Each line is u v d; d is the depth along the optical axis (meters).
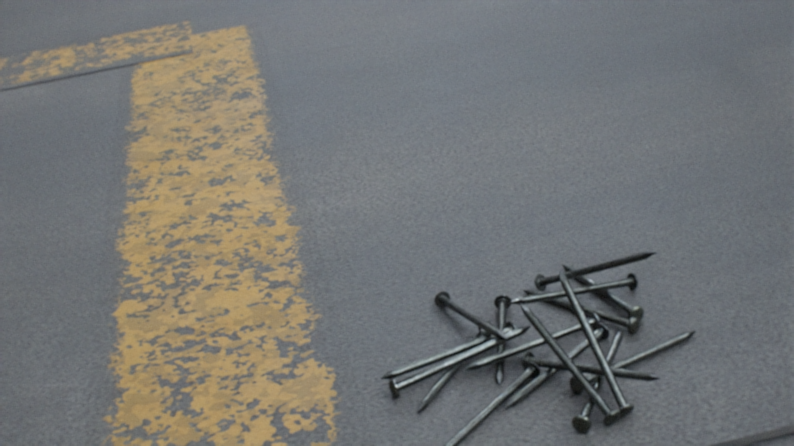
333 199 0.570
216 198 0.588
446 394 0.415
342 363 0.441
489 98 0.662
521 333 0.429
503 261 0.494
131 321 0.489
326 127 0.654
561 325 0.445
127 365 0.458
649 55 0.693
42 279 0.534
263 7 0.891
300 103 0.694
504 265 0.491
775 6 0.749
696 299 0.448
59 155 0.672
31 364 0.468
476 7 0.820
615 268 0.477
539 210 0.532
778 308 0.434
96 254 0.550
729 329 0.426
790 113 0.593
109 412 0.430
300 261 0.517
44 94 0.777
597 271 0.450
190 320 0.483
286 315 0.477
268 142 0.645
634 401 0.396
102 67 0.809
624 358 0.420
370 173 0.592
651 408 0.391
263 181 0.599
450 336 0.448
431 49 0.751
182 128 0.682
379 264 0.506
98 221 0.583
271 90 0.720
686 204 0.518
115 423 0.423
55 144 0.689
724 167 0.546
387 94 0.688
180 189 0.604
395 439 0.395
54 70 0.820
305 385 0.431
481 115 0.641
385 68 0.729
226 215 0.569
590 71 0.681
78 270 0.538
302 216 0.557
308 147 0.632
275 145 0.640
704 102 0.619
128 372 0.453
